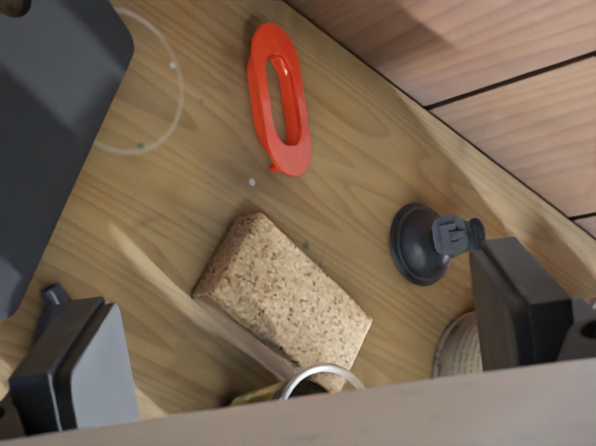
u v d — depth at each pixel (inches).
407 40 29.76
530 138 32.47
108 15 25.35
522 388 3.63
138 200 25.64
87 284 24.47
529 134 32.29
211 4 27.89
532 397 3.49
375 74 31.26
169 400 25.35
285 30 29.35
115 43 25.36
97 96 24.84
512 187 34.36
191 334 26.01
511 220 34.09
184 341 25.85
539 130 31.96
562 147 32.44
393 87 31.65
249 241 26.07
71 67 24.53
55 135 24.02
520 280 5.67
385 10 28.84
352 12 29.31
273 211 28.15
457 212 32.57
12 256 22.95
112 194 25.22
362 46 30.59
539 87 30.05
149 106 26.23
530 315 5.28
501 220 33.79
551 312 5.25
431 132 32.38
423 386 3.88
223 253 26.30
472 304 32.38
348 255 29.56
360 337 27.83
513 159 33.80
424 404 3.57
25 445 3.90
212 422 3.77
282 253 26.65
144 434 3.75
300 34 29.67
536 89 30.17
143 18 26.51
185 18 27.31
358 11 29.19
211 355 26.27
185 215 26.41
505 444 3.05
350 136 30.27
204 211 26.78
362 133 30.58
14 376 5.36
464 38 28.99
